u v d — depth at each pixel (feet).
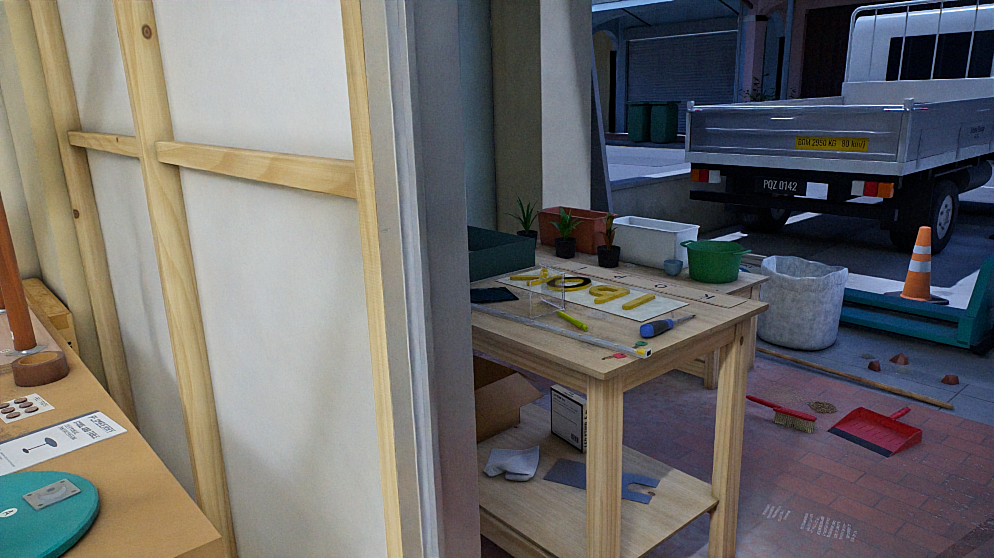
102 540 3.304
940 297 13.957
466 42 13.922
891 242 19.051
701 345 5.504
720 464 6.196
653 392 10.199
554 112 13.851
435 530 2.991
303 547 4.852
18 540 3.198
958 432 8.812
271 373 4.654
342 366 3.789
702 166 18.575
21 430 4.443
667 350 4.990
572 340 5.153
